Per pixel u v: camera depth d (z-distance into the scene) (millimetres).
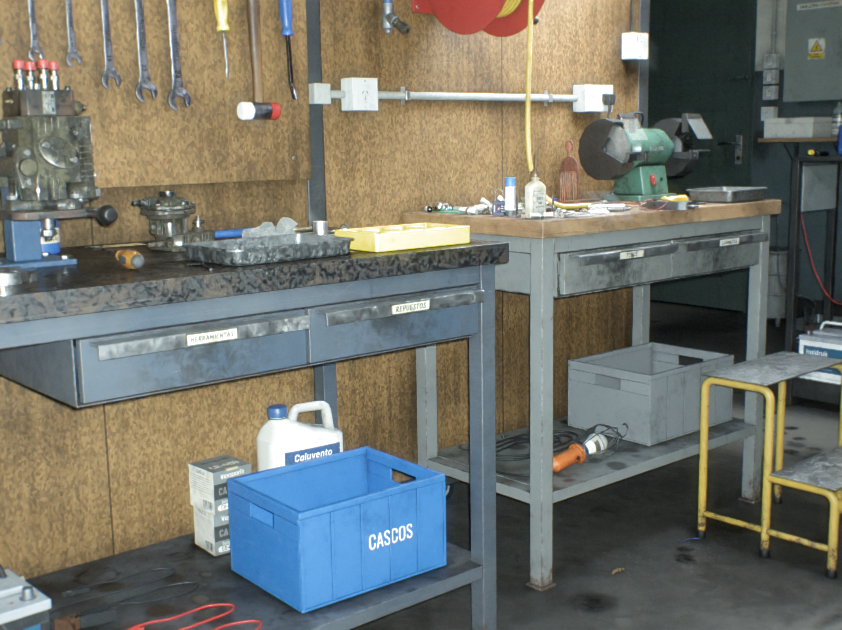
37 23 2093
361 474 2433
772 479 2731
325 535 2051
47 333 1583
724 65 6467
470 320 2148
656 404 2958
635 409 2977
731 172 6519
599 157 3054
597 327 3375
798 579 2640
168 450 2432
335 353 1936
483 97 2913
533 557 2610
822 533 2940
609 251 2596
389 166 2755
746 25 6323
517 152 3053
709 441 3007
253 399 2565
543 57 3078
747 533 2949
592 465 2792
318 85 2538
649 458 2844
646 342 3451
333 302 1920
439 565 2245
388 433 2857
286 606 2071
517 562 2775
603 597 2556
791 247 4228
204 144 2360
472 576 2237
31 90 1698
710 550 2833
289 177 2515
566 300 3264
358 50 2649
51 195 1731
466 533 2984
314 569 2044
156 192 2340
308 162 2545
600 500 3236
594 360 3218
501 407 3131
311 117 2581
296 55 2489
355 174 2687
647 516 3093
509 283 2664
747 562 2750
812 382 4229
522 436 3071
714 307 6728
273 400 2603
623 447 2948
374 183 2730
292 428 2430
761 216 3048
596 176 3071
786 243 6294
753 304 3108
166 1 2249
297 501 2331
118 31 2202
